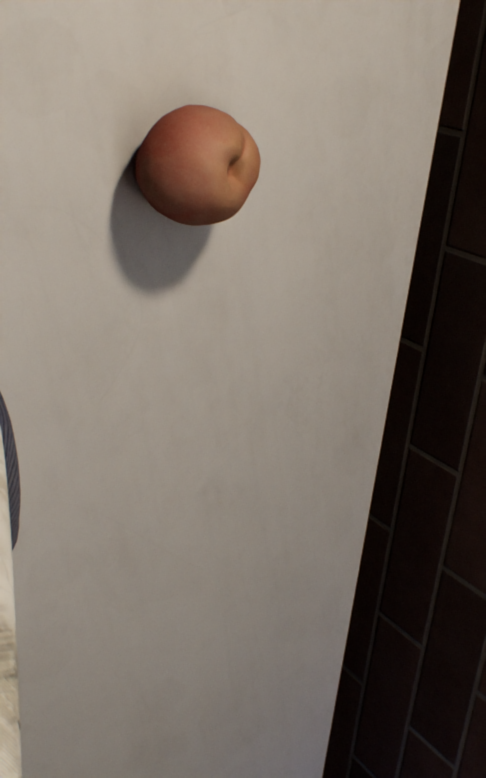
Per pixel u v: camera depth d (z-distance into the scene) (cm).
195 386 71.4
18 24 53.7
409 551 99.3
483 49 81.7
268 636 88.0
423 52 72.3
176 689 83.2
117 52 57.8
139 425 69.7
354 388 82.1
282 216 70.2
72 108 57.5
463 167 85.5
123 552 73.5
